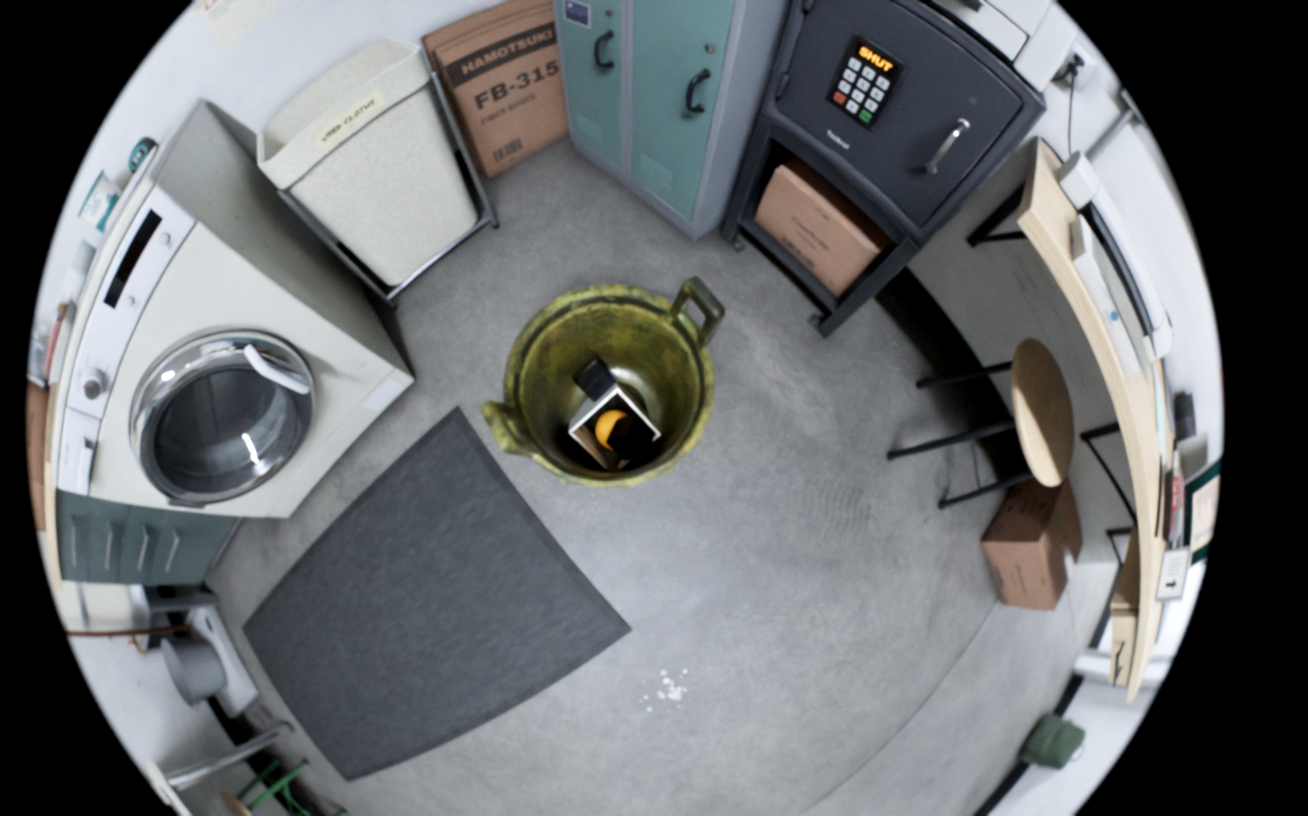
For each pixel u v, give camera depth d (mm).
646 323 553
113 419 187
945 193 392
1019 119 181
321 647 756
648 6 427
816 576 819
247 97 316
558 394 663
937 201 417
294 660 736
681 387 589
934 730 676
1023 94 144
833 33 316
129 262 130
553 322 521
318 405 672
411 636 780
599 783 699
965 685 706
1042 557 553
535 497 864
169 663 431
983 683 696
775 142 780
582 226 1014
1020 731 585
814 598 807
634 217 1020
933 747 656
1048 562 545
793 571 823
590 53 640
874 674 750
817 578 817
